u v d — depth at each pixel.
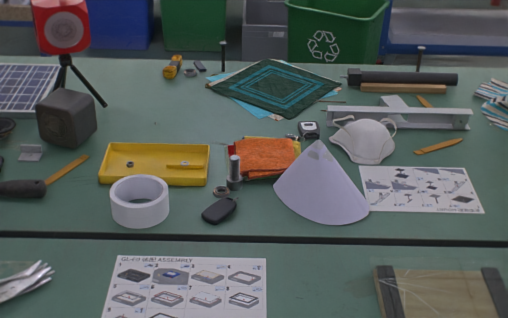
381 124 1.428
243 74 1.702
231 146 1.403
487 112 1.572
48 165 1.348
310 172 1.220
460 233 1.204
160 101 1.582
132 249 1.145
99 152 1.392
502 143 1.465
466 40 3.351
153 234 1.185
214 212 1.214
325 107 1.579
